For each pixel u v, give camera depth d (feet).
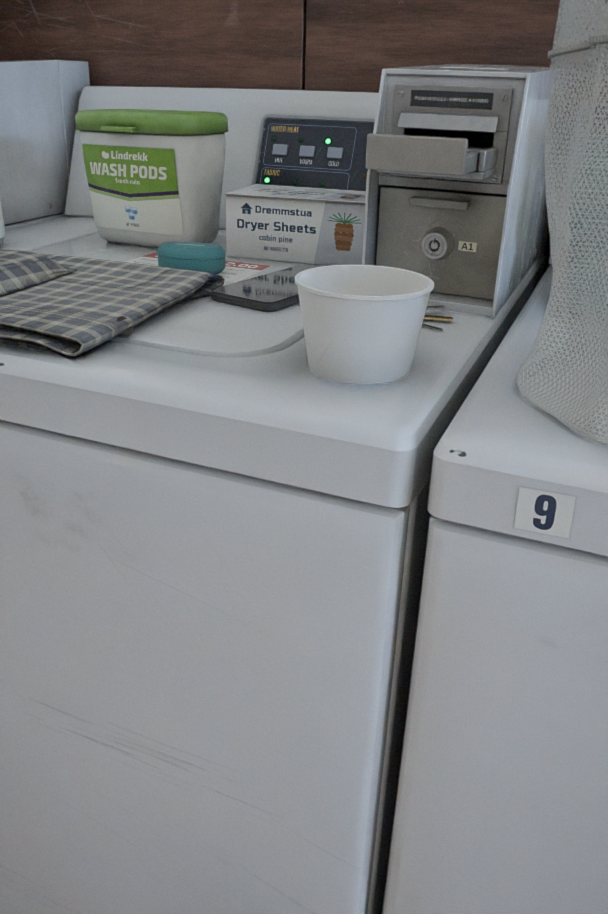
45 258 2.249
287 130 3.168
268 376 1.671
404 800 1.809
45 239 3.051
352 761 1.817
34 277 2.153
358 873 1.994
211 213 2.896
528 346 1.920
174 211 2.772
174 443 1.625
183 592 1.807
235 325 2.004
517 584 1.440
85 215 3.565
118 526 1.803
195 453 1.613
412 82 2.070
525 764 1.612
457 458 1.382
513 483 1.354
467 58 3.023
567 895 1.723
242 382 1.634
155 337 1.895
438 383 1.667
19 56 3.810
